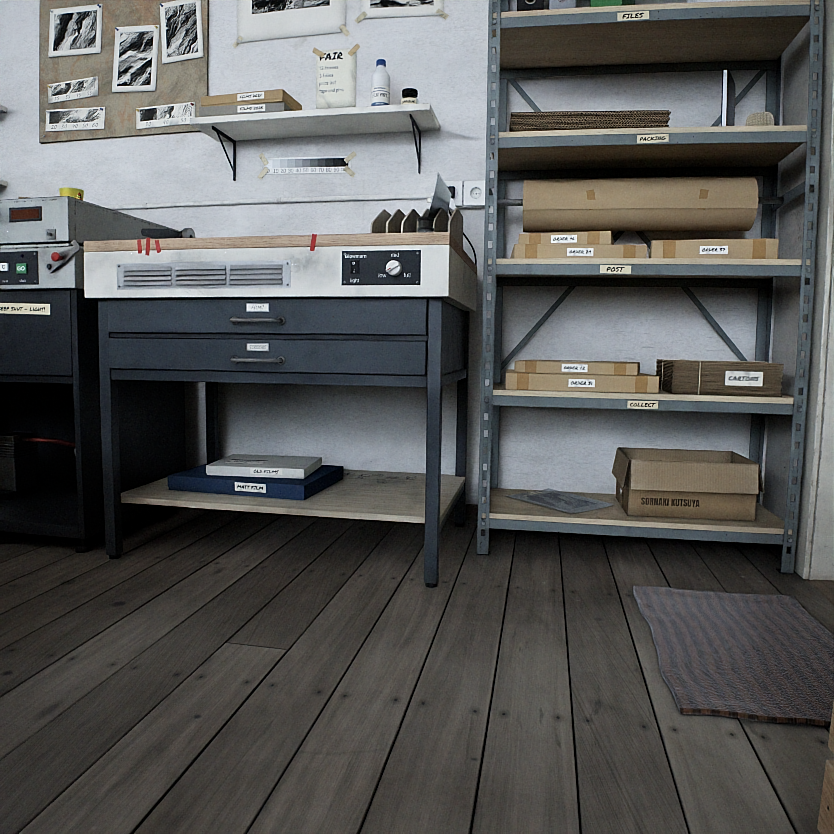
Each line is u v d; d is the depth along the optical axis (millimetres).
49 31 2539
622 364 1918
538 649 1382
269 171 2438
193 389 2577
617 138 1835
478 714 1129
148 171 2530
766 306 2143
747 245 1830
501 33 1959
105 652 1325
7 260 1864
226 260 1721
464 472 2308
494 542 2148
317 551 2026
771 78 2075
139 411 2180
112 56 2500
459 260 1807
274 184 2442
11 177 2645
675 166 2143
